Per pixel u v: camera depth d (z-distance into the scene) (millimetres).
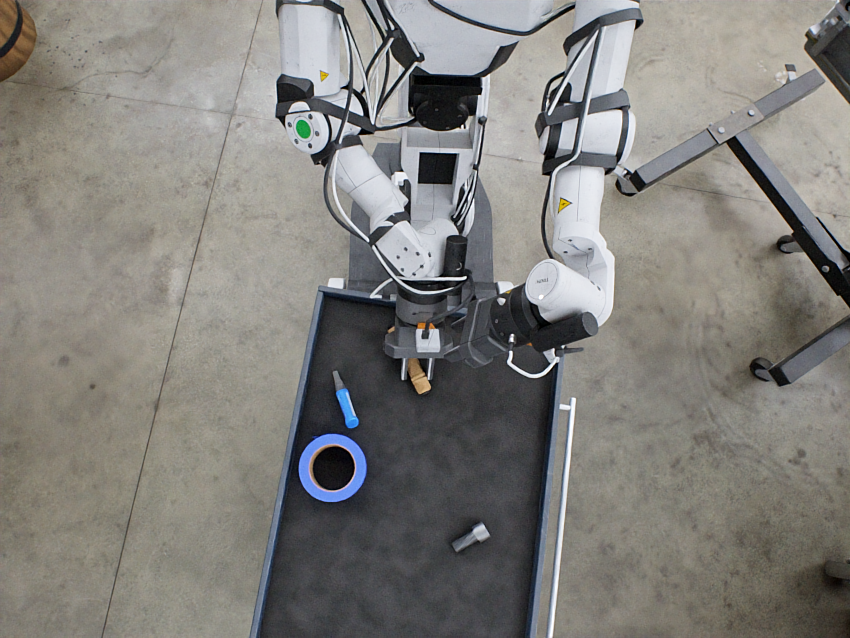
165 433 1963
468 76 1053
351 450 1086
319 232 2149
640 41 2405
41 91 2227
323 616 1064
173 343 2033
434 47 964
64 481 1913
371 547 1095
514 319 912
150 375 2004
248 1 2359
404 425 1148
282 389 2015
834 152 2333
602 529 1960
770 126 2344
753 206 2259
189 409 1985
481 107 1212
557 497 1977
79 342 2018
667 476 2010
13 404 1960
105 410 1970
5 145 2170
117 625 1823
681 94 2357
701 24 2441
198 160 2191
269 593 1068
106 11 2320
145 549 1878
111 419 1965
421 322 1044
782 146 2326
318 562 1084
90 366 2001
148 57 2281
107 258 2090
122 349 2019
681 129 2320
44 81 2237
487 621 1075
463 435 1149
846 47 1514
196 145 2205
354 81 2298
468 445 1146
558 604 1900
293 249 2130
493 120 2287
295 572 1079
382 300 1181
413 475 1128
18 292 2047
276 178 2189
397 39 978
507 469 1139
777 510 2001
